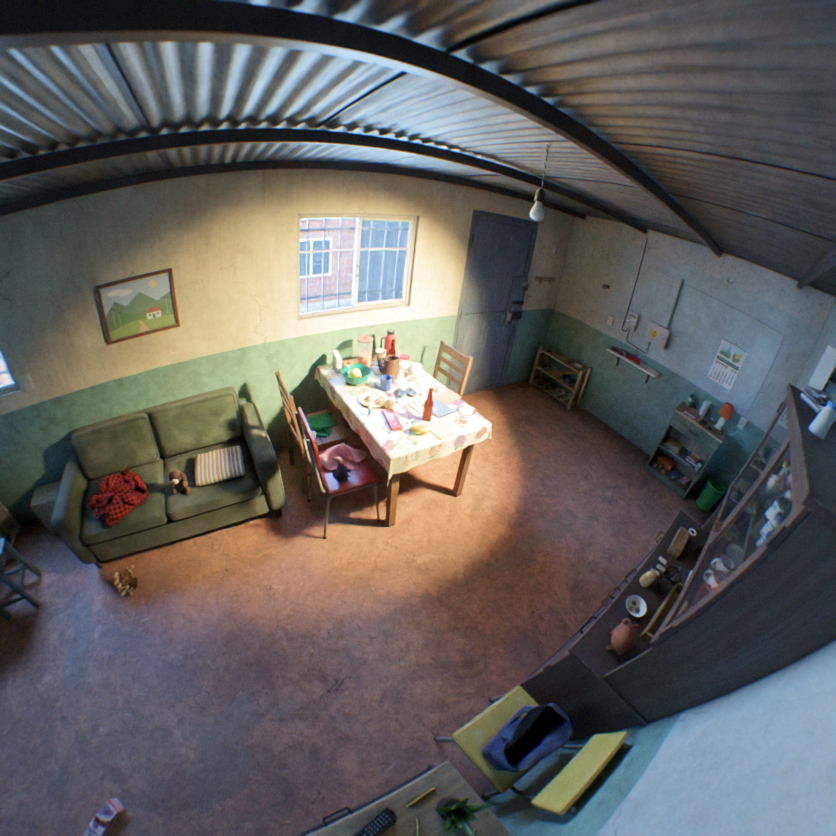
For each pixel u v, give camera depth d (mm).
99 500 1484
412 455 1964
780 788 160
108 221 1252
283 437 2889
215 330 2078
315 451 1806
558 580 2094
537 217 1124
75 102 333
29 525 1542
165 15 187
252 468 2149
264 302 2192
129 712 923
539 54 400
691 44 217
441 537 2360
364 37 349
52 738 627
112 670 1064
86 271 1306
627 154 852
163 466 2007
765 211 747
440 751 1144
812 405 733
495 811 762
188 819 616
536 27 313
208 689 1200
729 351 2371
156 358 1893
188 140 774
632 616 1056
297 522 2306
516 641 1714
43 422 1466
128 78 335
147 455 1911
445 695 1419
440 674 1526
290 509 2392
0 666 736
